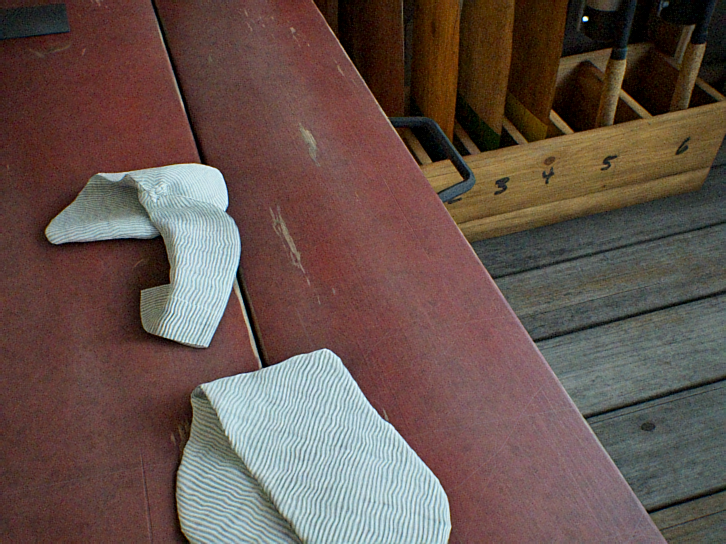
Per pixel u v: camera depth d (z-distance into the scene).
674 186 1.275
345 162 0.602
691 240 1.212
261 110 0.658
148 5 0.803
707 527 0.861
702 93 1.230
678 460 0.922
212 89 0.683
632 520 0.380
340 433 0.407
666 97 1.313
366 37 1.095
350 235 0.537
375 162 0.602
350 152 0.612
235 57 0.726
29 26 0.760
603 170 1.189
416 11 1.095
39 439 0.415
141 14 0.788
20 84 0.685
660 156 1.210
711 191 1.303
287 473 0.388
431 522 0.375
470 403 0.431
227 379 0.422
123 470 0.401
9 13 0.779
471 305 0.487
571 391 0.995
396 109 1.037
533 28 1.089
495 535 0.374
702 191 1.303
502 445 0.411
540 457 0.405
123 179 0.533
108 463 0.404
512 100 1.199
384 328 0.472
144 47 0.738
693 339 1.061
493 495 0.389
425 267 0.513
